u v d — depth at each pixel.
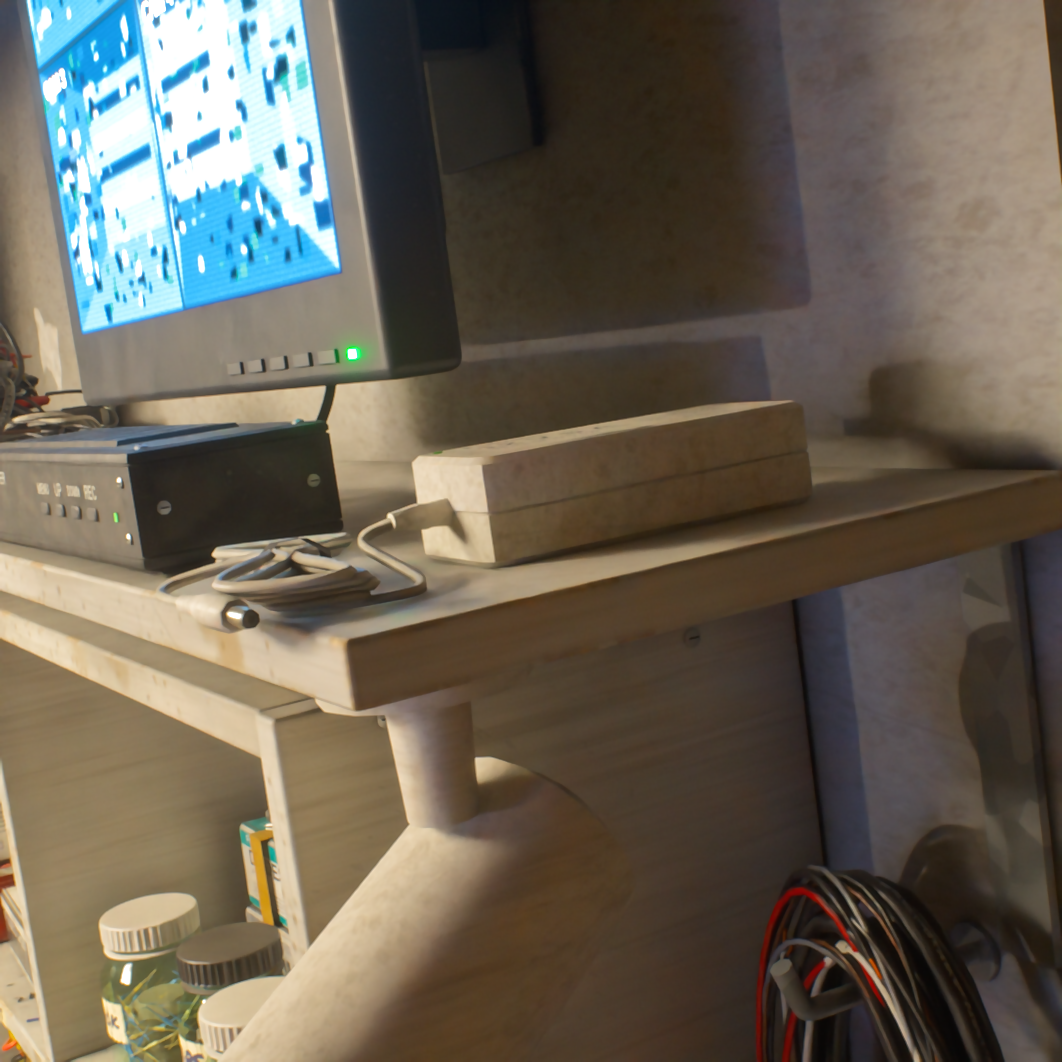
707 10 0.624
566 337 0.754
